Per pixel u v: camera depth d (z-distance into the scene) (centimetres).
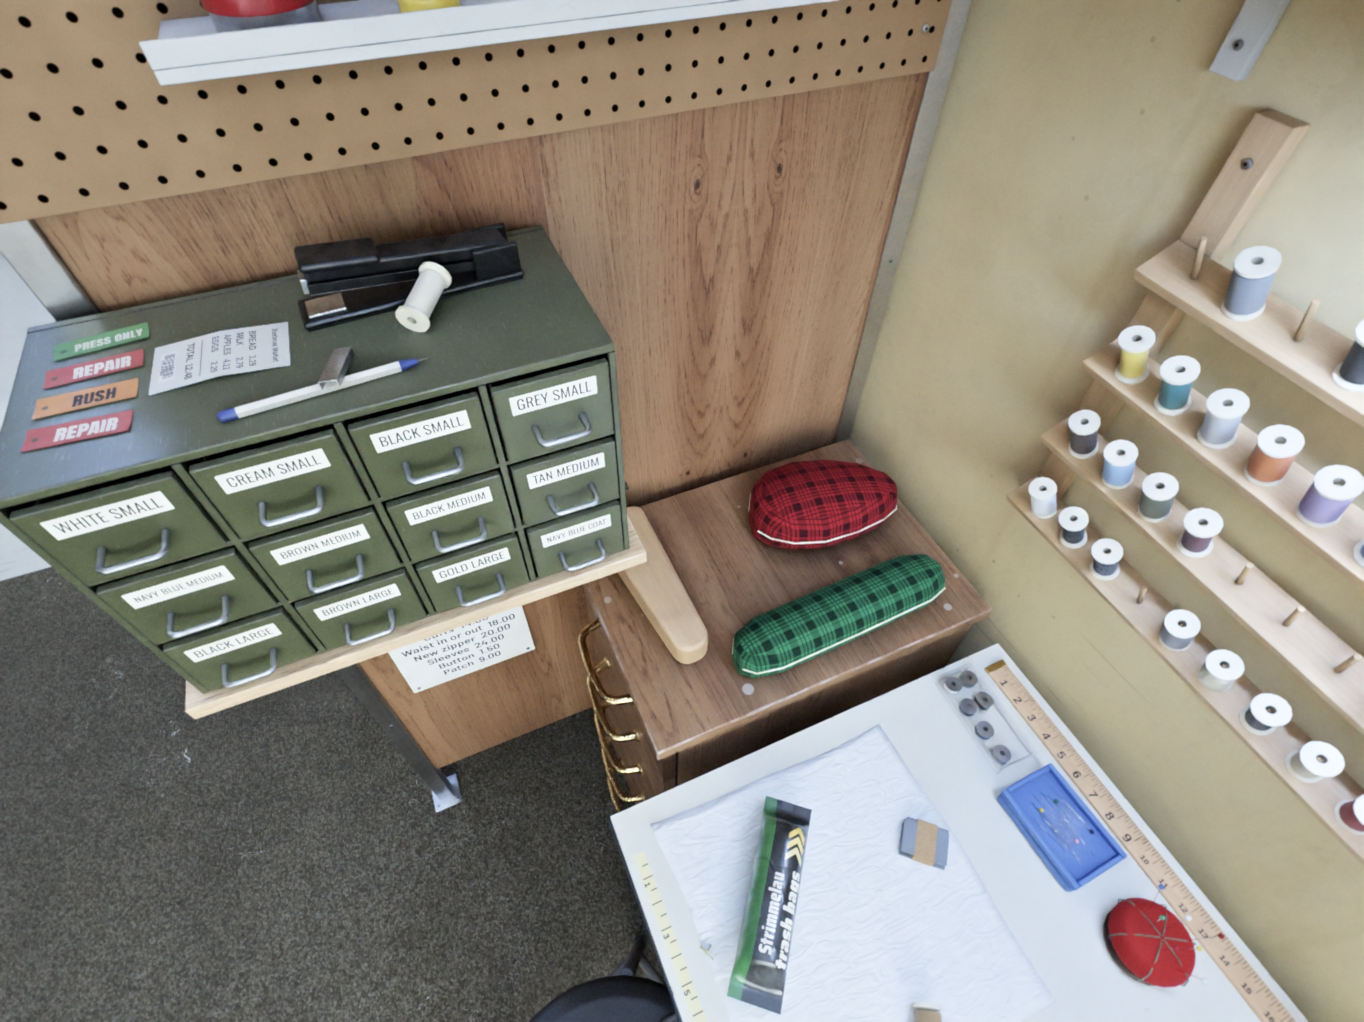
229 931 135.2
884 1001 67.0
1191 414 58.2
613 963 132.4
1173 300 55.2
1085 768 81.2
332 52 41.9
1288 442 49.8
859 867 74.6
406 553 61.3
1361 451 51.1
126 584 51.1
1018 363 78.5
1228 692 62.5
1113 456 62.6
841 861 74.9
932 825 76.0
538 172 64.1
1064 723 89.5
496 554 65.5
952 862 74.9
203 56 39.7
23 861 142.9
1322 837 62.6
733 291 83.6
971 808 78.7
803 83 65.9
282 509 51.9
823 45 64.1
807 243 83.0
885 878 73.9
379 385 50.5
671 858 74.9
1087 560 72.2
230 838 146.1
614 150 65.5
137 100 47.3
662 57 59.1
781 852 70.6
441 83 53.9
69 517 45.3
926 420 96.7
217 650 59.6
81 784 152.9
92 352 52.6
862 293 92.9
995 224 75.6
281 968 131.4
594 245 71.7
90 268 55.2
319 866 142.8
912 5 64.8
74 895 139.0
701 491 103.9
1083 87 62.0
